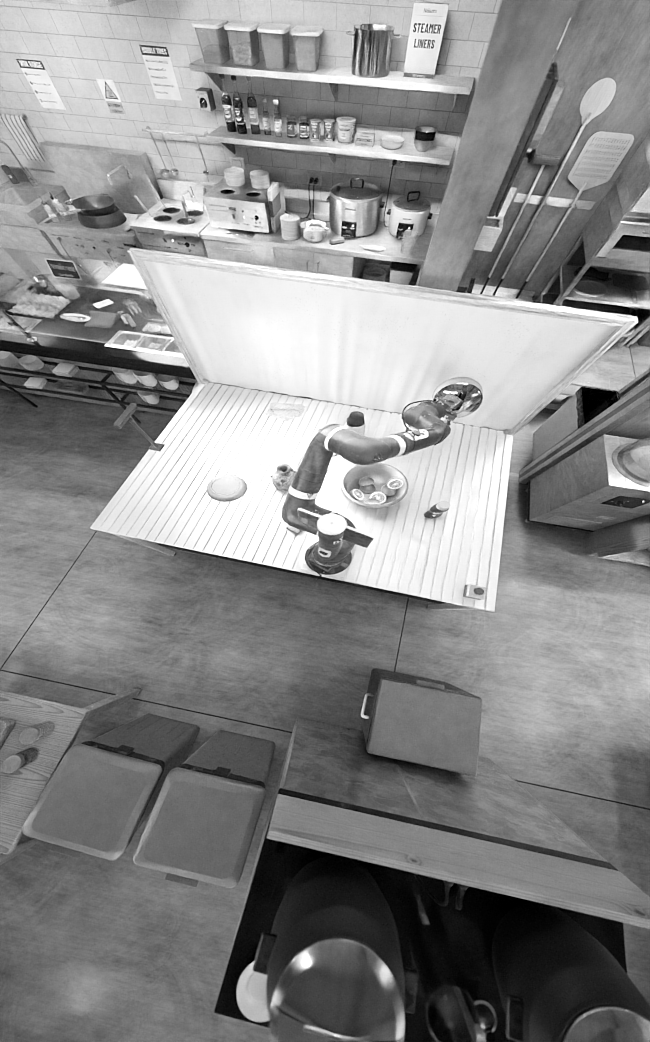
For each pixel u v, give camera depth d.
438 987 0.810
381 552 1.517
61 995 1.411
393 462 1.754
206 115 2.480
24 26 2.223
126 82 2.389
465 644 2.101
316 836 0.926
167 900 1.549
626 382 3.263
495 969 0.885
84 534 2.394
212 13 2.036
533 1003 0.760
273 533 1.549
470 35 1.946
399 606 2.203
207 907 1.541
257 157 2.661
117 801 1.272
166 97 2.424
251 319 1.492
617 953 0.949
